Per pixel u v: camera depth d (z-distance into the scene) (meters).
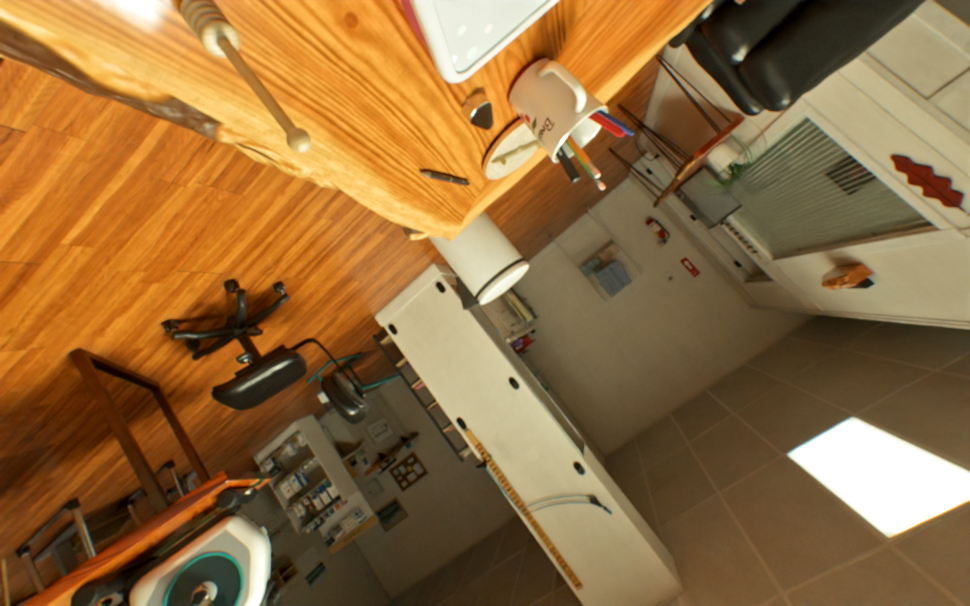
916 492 2.424
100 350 1.664
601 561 3.086
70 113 0.939
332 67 0.322
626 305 6.099
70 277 1.292
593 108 0.467
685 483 4.063
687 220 5.345
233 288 1.811
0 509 2.235
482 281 2.169
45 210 1.079
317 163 0.401
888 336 3.953
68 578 1.257
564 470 3.172
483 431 3.366
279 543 6.343
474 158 0.609
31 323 1.347
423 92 0.415
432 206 0.652
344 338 3.630
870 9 0.928
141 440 2.637
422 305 3.536
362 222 2.169
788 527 2.786
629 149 4.713
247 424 3.883
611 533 3.067
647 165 5.457
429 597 6.090
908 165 1.957
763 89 1.012
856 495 2.654
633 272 6.074
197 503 1.405
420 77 0.395
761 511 3.067
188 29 0.241
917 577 2.061
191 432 3.096
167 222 1.349
